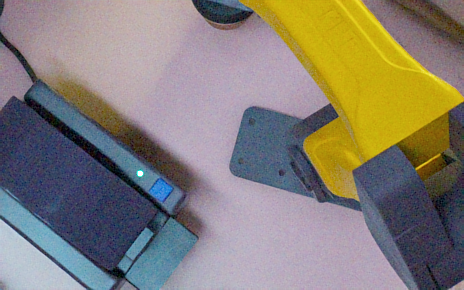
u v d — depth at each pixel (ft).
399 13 3.441
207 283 3.378
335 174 2.787
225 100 3.457
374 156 1.971
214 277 3.378
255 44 3.474
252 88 3.454
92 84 3.510
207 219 3.407
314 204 3.380
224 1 2.937
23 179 3.122
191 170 3.435
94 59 3.522
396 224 1.976
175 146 3.452
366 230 3.352
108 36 3.528
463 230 2.070
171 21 3.514
